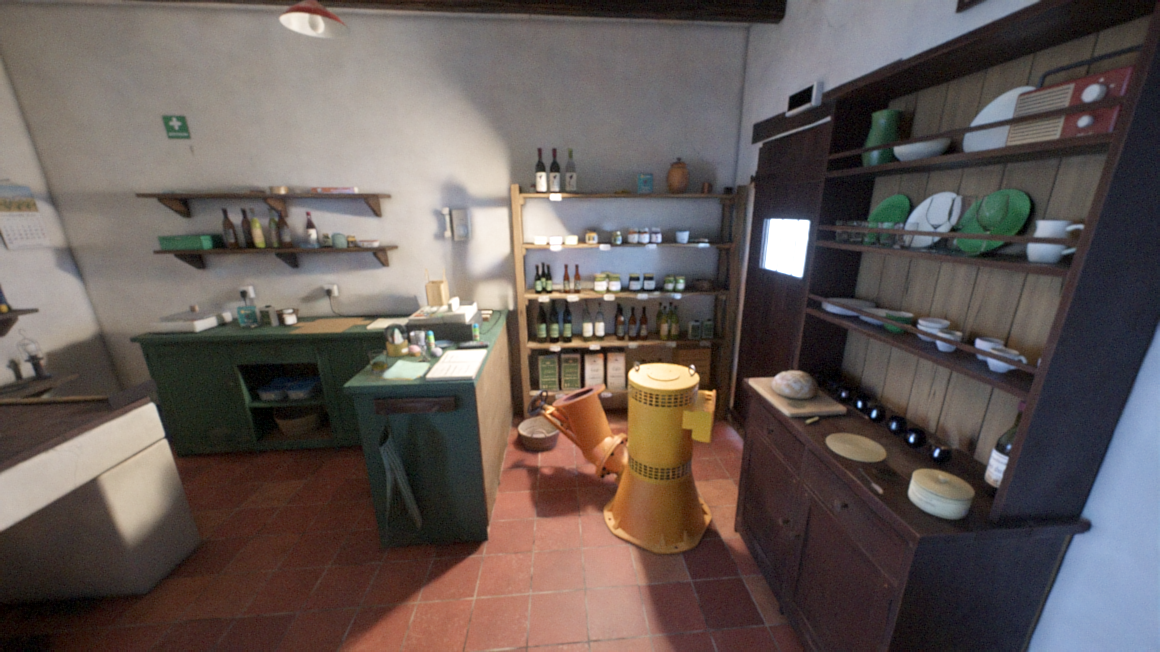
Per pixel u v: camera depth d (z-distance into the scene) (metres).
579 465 2.913
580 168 3.146
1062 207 1.142
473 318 2.647
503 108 2.984
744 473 2.158
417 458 2.071
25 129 2.760
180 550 2.106
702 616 1.826
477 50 2.868
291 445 3.064
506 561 2.116
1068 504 1.121
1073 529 1.115
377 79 2.863
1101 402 1.031
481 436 2.088
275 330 2.881
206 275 3.129
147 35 2.681
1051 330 0.979
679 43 2.962
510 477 2.784
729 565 2.088
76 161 2.846
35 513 1.766
